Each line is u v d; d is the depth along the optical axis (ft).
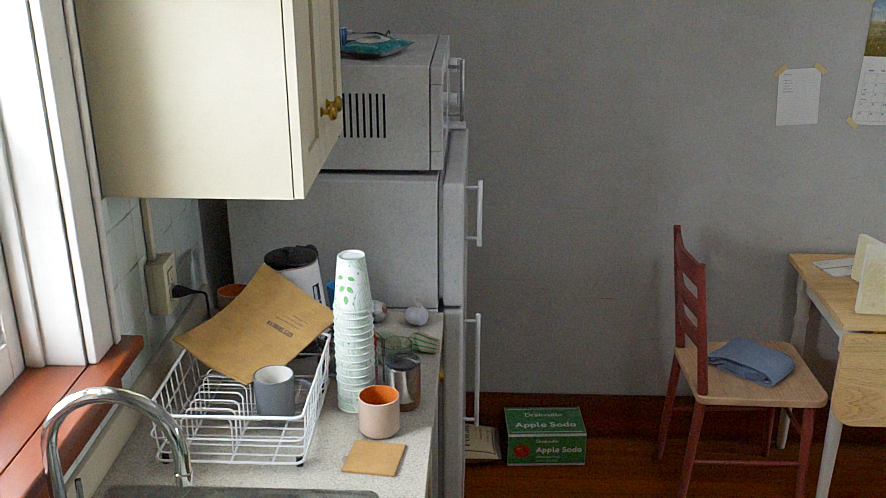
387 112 7.475
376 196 7.593
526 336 11.086
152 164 5.644
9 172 5.089
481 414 11.442
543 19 9.681
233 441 5.781
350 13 9.732
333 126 6.755
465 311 9.173
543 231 10.572
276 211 7.675
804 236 10.478
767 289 10.740
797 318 10.607
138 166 5.652
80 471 5.371
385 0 9.668
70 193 5.166
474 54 9.845
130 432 6.117
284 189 5.673
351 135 7.557
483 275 10.807
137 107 5.513
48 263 5.306
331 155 7.628
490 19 9.701
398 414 6.098
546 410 11.256
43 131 5.009
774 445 11.346
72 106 5.165
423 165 7.631
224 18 5.296
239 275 7.908
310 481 5.672
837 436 9.573
